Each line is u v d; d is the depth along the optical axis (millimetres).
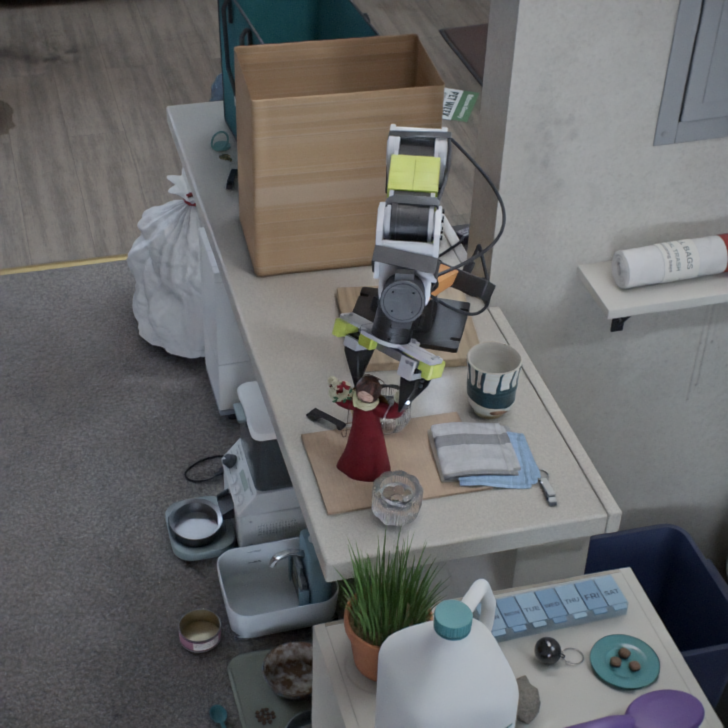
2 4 5345
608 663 1877
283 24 2726
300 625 2966
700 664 2508
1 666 2897
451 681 1599
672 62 2131
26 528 3201
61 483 3317
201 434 3462
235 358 3366
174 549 3128
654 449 2655
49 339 3747
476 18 5352
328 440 2060
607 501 1979
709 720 1818
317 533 1918
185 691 2854
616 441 2615
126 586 3069
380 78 2417
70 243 4106
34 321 3808
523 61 2067
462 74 4993
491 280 2304
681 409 2607
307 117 2221
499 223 2237
